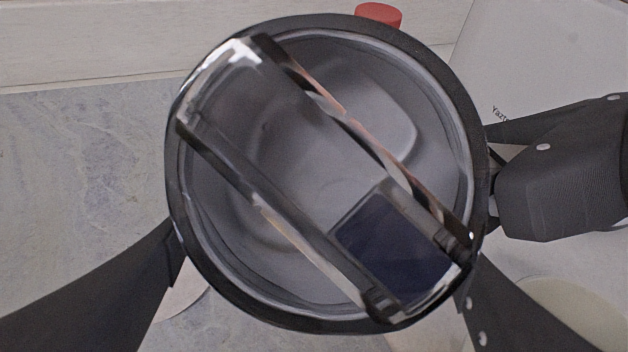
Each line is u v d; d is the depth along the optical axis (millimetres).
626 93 241
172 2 491
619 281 364
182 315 304
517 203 189
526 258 374
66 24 468
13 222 352
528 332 84
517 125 296
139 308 93
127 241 348
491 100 448
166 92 513
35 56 480
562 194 185
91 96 493
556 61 372
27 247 336
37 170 398
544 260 374
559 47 367
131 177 402
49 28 465
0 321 77
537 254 378
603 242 396
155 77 540
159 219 367
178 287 315
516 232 196
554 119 273
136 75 539
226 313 308
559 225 188
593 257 382
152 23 499
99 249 340
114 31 491
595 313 244
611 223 191
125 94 502
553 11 367
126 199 381
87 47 493
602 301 237
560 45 366
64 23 467
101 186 390
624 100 228
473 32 456
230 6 518
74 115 464
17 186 382
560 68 370
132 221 363
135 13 485
